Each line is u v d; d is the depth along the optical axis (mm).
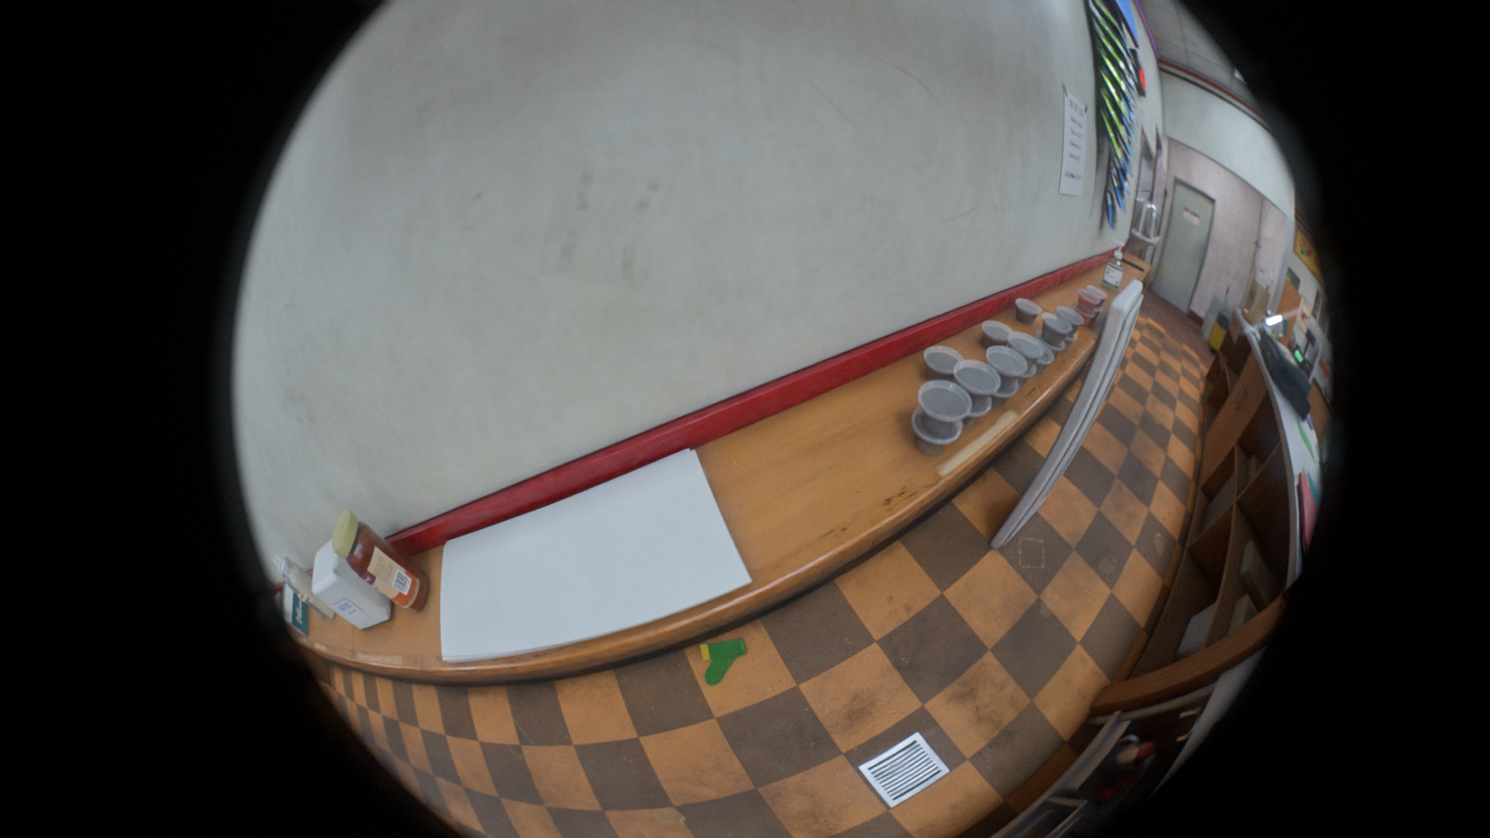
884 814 355
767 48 203
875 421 425
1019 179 444
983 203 437
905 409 435
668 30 160
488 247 196
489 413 269
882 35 223
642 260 279
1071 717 412
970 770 416
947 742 537
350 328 123
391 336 165
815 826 349
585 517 328
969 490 1296
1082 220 666
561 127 176
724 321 357
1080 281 761
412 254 150
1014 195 461
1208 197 1199
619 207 242
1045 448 1379
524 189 189
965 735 538
